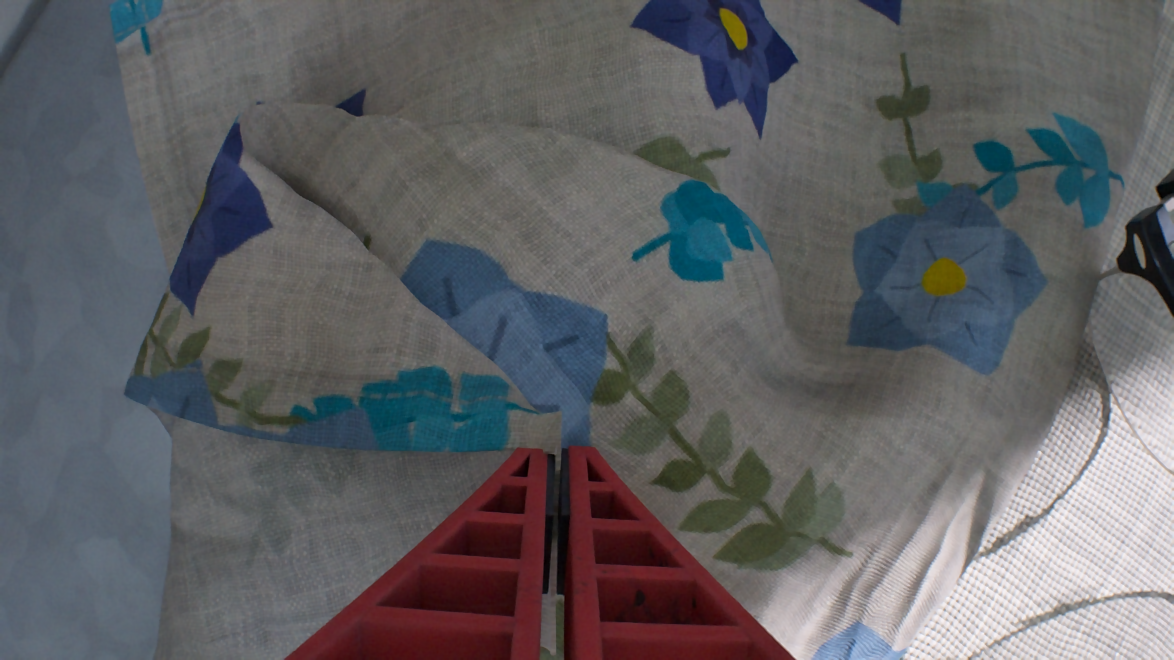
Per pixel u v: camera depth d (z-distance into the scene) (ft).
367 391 0.459
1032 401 0.552
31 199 0.611
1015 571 0.622
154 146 0.611
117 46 0.612
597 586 0.306
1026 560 0.623
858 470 0.497
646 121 0.522
